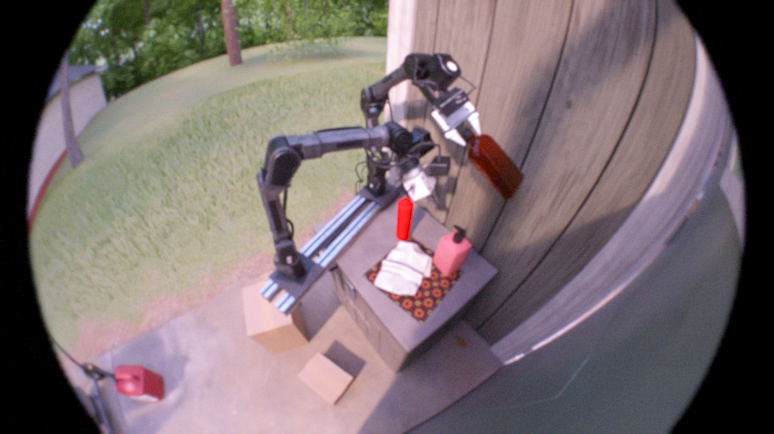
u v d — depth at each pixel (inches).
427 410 32.65
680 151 9.01
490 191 28.84
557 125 18.56
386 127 20.67
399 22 26.86
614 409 4.38
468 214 33.72
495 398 19.23
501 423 12.00
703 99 5.09
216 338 38.45
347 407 32.64
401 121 36.13
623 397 4.52
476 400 24.09
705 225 5.80
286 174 17.20
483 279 30.00
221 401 29.44
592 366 9.53
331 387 32.15
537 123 20.33
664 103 9.23
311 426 29.44
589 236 19.54
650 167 12.31
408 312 26.37
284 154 16.12
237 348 37.86
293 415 30.43
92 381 17.20
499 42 19.18
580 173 18.41
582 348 13.38
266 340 33.39
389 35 29.46
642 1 5.93
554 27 14.16
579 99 15.71
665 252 11.24
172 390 27.73
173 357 32.89
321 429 29.27
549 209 22.74
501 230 29.67
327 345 40.97
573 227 20.89
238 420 27.66
